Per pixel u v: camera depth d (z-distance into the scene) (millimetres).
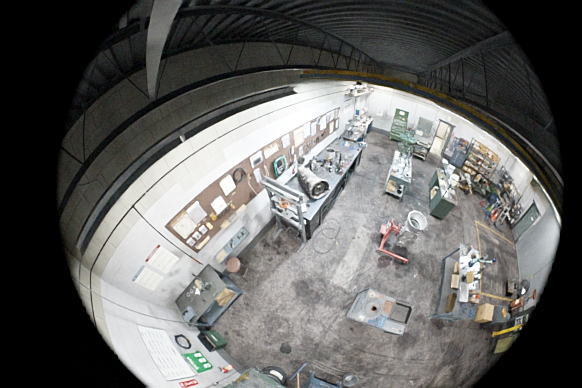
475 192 4178
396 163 4238
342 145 5066
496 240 2207
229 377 692
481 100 2033
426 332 1411
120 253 589
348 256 3148
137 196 872
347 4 509
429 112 5479
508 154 2604
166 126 1005
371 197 4434
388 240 3333
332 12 691
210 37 792
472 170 4952
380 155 6233
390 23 669
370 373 1057
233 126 1849
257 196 2903
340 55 3289
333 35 1420
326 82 3366
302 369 1304
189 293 1652
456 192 4309
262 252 3281
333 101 4119
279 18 725
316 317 2188
